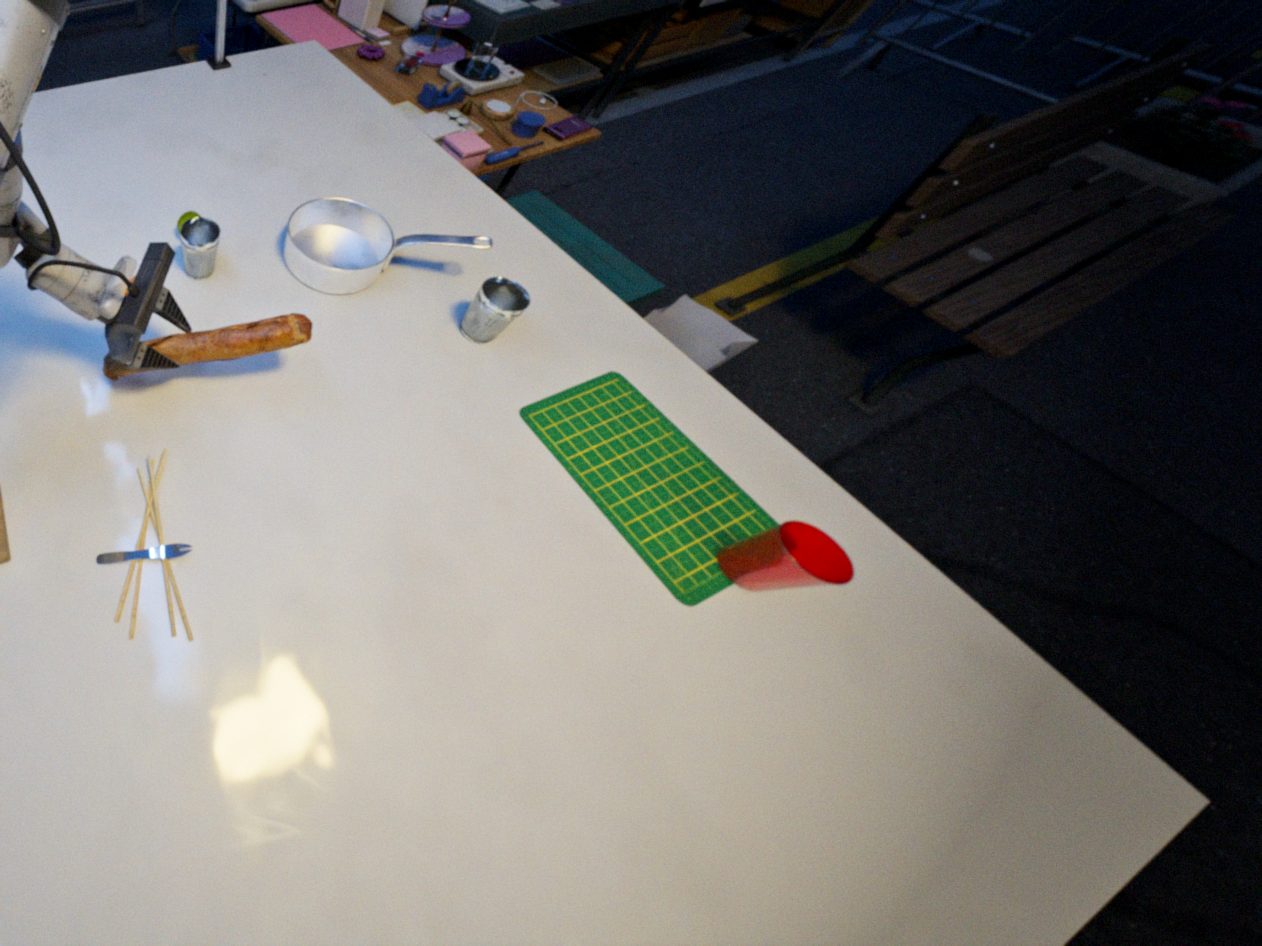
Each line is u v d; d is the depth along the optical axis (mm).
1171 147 2030
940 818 527
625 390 839
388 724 577
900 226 1505
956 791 540
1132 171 1915
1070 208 1747
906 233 2287
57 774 552
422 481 749
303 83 1472
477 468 761
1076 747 561
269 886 500
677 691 594
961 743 564
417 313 944
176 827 526
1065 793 538
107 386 852
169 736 571
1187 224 1695
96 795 542
